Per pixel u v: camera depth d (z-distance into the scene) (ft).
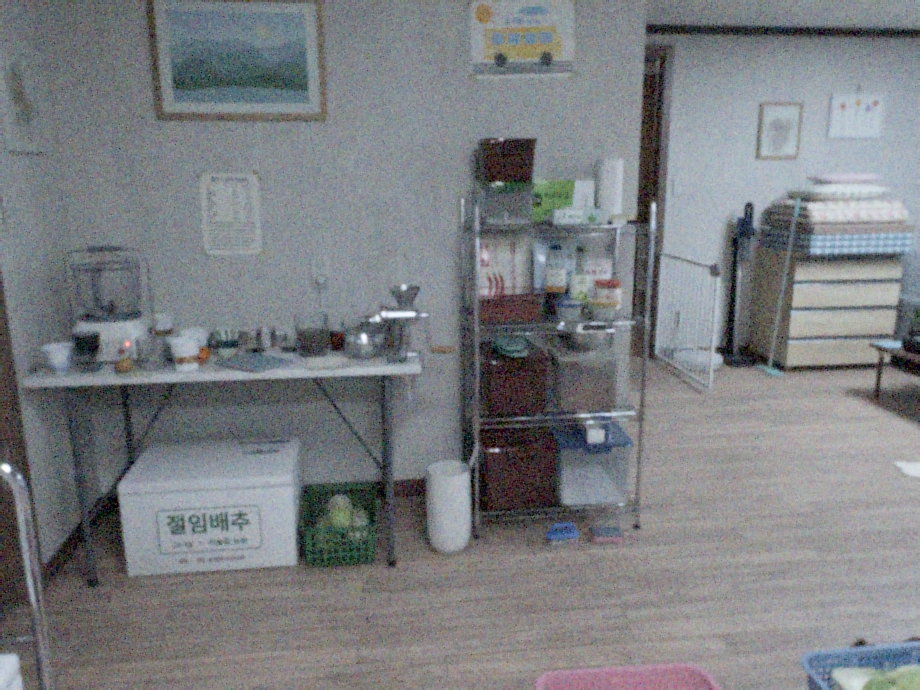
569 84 9.389
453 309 9.851
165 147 8.988
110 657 6.951
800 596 7.886
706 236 17.289
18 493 4.453
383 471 9.126
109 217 9.088
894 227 15.676
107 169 8.966
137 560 8.288
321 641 7.168
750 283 17.675
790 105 16.768
